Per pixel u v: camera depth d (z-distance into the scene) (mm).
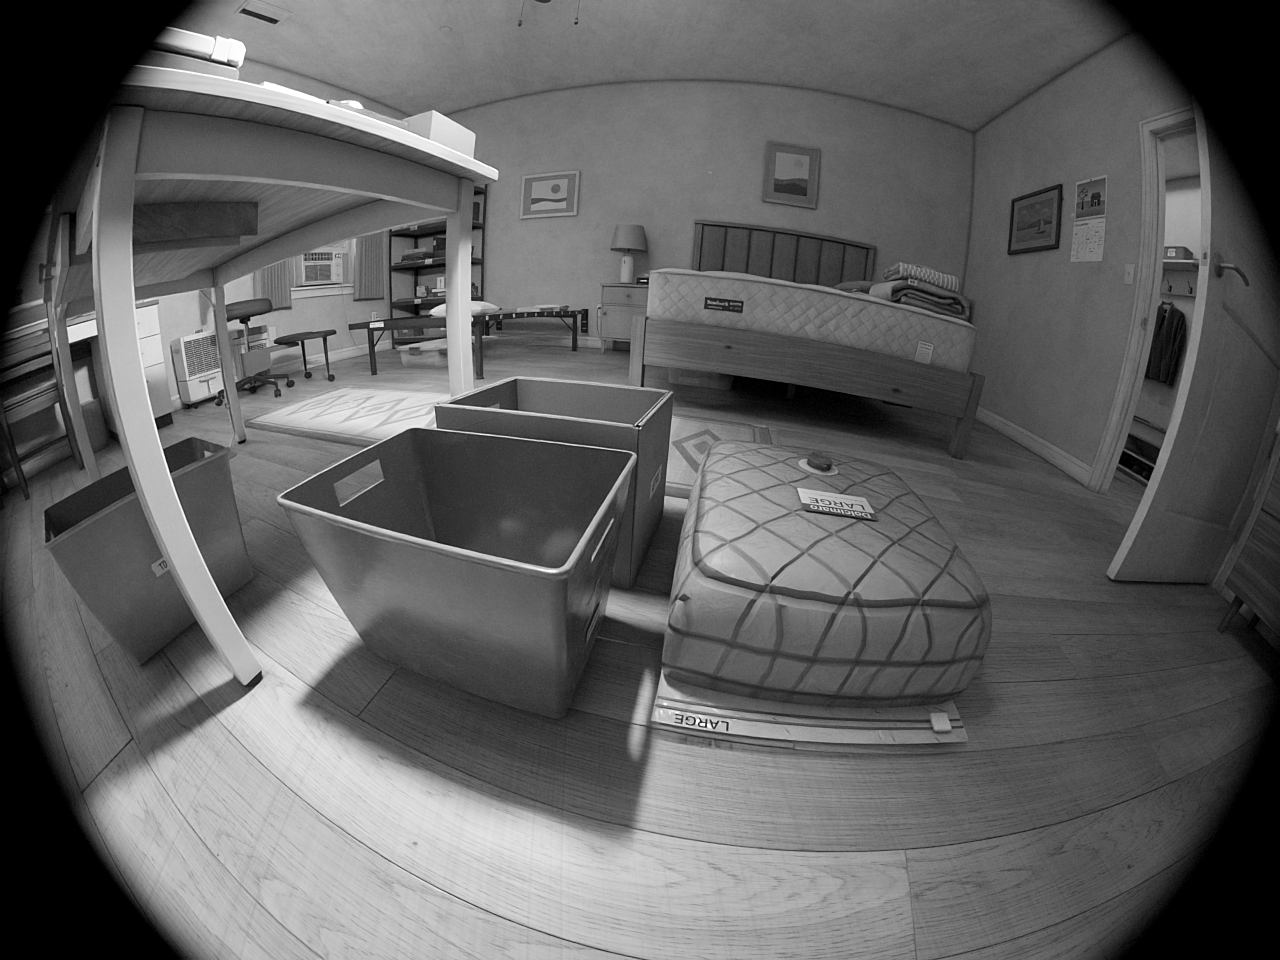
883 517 512
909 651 375
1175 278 1265
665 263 3360
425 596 341
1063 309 1577
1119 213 944
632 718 438
